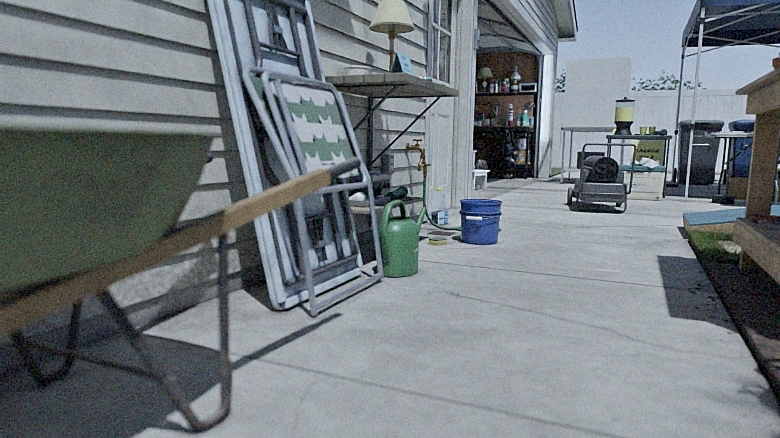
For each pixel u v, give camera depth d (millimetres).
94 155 760
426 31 3701
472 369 1380
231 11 1831
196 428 1044
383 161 3166
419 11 3560
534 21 7334
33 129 656
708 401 1225
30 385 1254
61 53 1374
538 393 1252
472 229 3094
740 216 3390
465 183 4782
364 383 1290
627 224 4011
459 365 1404
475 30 4683
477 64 9930
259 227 1787
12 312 790
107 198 814
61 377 1294
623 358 1467
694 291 2163
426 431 1079
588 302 1989
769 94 1954
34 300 815
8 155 656
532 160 9706
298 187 1295
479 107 9806
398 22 2713
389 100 3218
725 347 1559
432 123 4239
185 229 1038
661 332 1677
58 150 709
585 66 7897
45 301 828
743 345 1577
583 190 4651
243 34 1870
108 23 1487
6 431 1056
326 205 2177
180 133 875
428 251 2890
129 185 838
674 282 2303
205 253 1905
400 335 1617
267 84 1758
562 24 9222
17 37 1276
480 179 7039
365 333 1629
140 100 1604
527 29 7256
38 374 1226
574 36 9454
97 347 1488
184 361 1403
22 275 763
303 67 2144
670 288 2204
